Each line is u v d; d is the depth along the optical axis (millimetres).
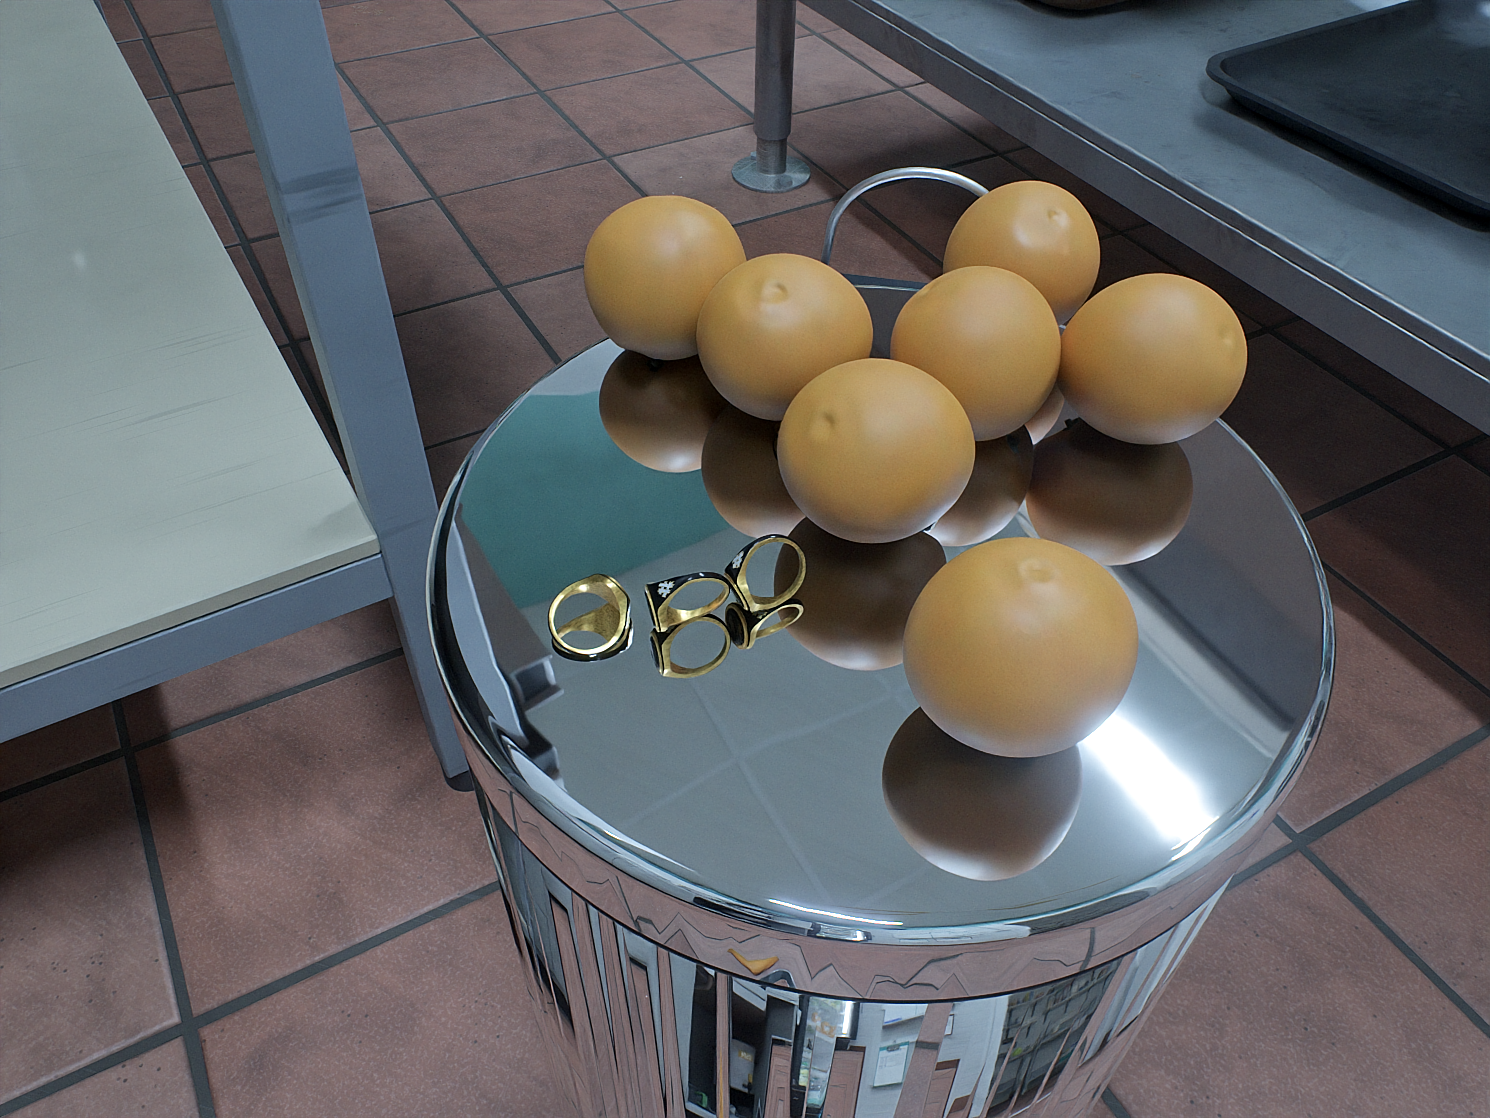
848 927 245
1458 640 827
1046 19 962
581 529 326
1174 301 317
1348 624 837
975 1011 272
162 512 575
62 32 1009
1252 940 664
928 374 299
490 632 300
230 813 719
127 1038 618
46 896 677
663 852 256
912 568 315
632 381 373
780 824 261
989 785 268
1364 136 805
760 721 280
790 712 282
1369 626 836
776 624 301
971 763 272
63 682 525
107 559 552
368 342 497
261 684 790
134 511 576
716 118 1421
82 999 633
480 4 1684
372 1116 592
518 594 309
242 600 548
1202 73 887
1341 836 713
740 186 1298
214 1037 620
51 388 647
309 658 806
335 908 674
